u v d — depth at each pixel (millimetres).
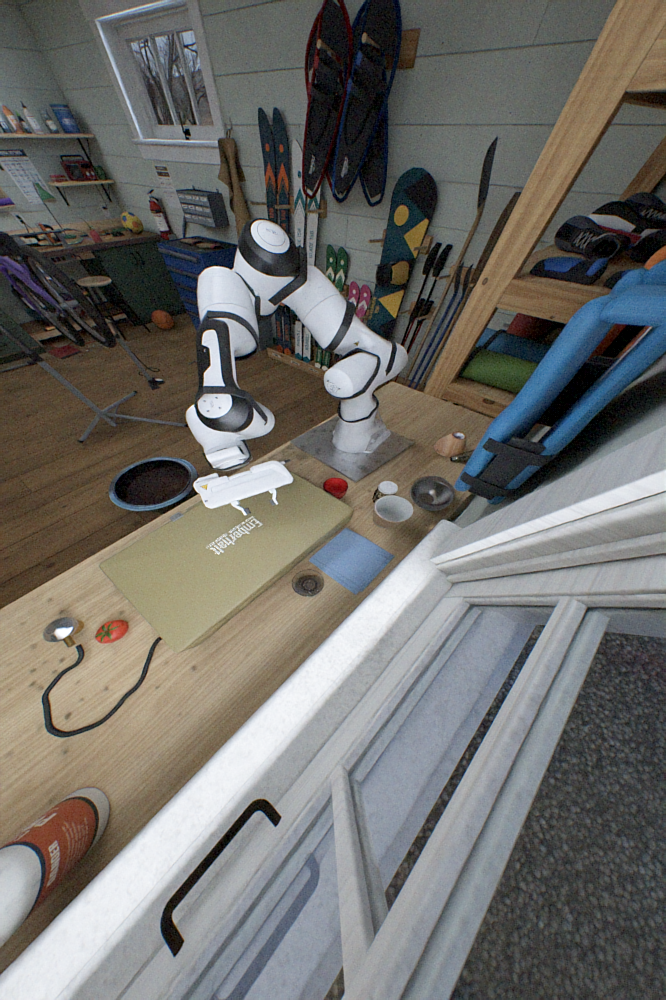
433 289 1756
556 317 723
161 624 525
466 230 1454
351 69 1157
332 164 1473
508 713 182
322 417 2353
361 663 407
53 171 2518
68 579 671
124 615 622
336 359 2505
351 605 639
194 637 512
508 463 384
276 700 379
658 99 642
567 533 238
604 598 200
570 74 975
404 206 1500
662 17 398
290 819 273
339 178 1462
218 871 292
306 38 1273
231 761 343
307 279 545
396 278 1651
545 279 718
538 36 957
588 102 478
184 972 219
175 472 1619
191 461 2031
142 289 3128
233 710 522
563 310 704
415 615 447
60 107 2234
